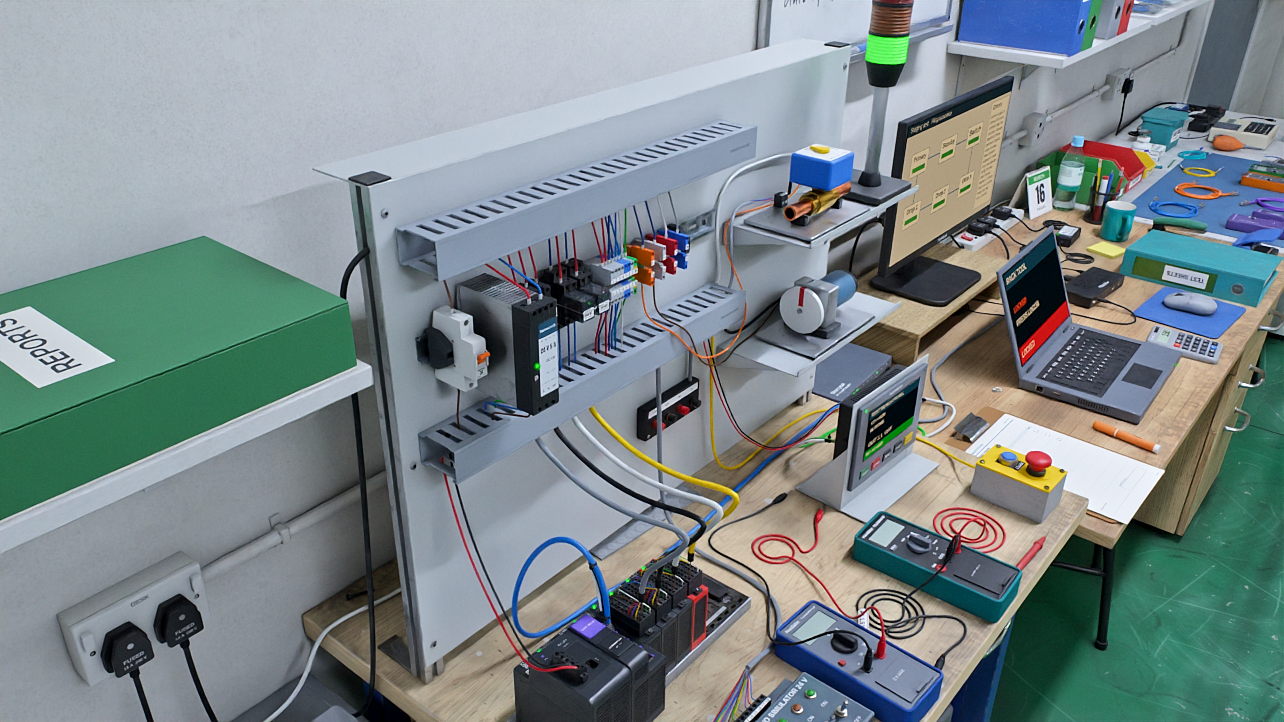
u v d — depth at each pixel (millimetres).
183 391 845
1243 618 2574
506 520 1300
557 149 1157
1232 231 2919
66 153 978
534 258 1185
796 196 1560
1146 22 2739
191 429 862
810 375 1882
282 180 1166
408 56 1248
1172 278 2558
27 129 945
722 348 1571
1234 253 2638
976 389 2093
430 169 1022
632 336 1347
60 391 793
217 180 1105
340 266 1267
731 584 1460
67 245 1005
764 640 1361
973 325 2360
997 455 1655
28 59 928
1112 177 2950
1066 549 2805
